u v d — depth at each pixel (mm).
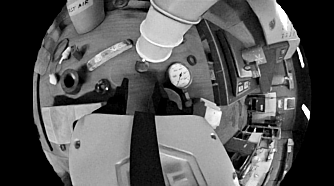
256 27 240
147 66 198
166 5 71
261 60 224
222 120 1725
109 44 165
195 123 58
